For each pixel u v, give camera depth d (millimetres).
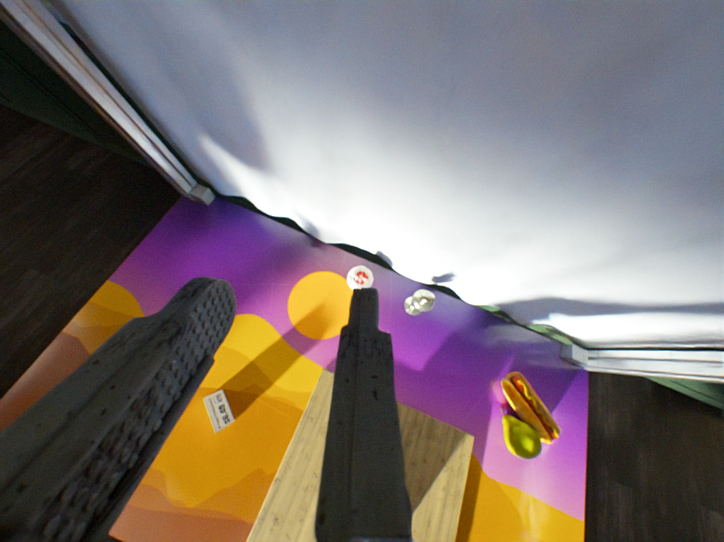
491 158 261
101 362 60
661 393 1329
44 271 1191
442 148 285
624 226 276
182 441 466
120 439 58
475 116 236
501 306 621
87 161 1431
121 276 561
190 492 442
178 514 429
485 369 581
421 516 456
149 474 444
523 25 171
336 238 629
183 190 609
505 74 198
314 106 289
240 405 498
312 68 250
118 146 1273
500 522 478
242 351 534
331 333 569
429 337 593
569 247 338
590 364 572
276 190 551
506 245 395
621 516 1102
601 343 563
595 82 176
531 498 498
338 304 596
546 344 621
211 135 458
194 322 77
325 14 207
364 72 245
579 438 550
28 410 51
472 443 509
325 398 508
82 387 55
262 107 335
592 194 262
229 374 516
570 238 329
